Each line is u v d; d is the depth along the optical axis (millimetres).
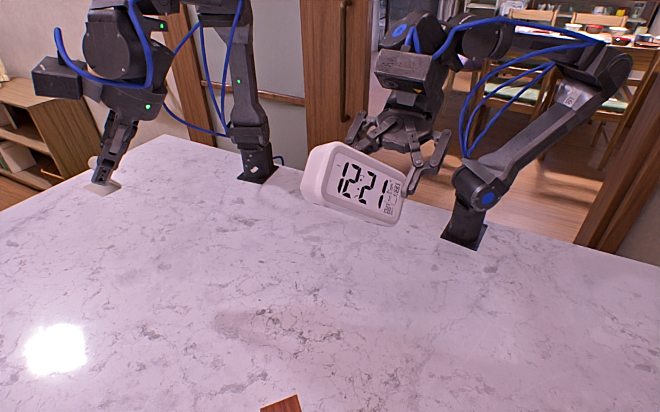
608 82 587
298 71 1204
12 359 526
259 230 771
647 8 3630
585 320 592
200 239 746
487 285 651
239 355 535
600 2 3868
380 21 7358
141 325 576
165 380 503
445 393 492
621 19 2980
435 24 477
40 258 696
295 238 751
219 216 810
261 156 904
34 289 633
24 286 639
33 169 2265
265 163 927
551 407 479
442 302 619
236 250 720
